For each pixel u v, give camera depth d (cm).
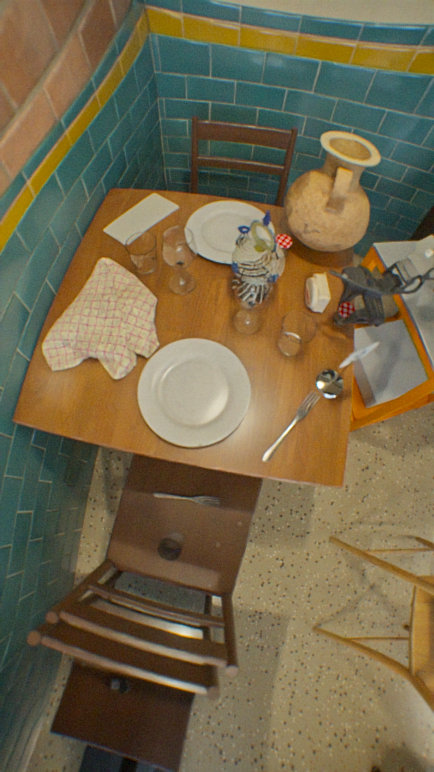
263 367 80.3
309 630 123.4
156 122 117.0
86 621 52.5
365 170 127.0
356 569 132.8
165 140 131.4
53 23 54.6
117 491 140.7
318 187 70.4
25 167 55.3
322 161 129.1
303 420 76.8
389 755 109.3
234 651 55.3
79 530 130.7
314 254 91.6
